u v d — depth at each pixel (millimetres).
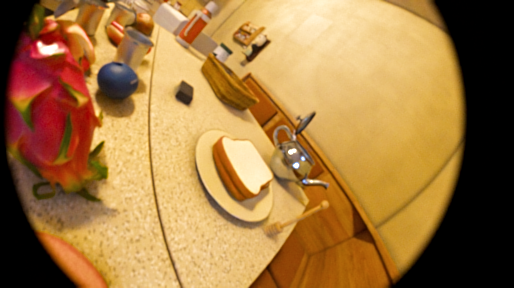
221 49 745
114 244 57
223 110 429
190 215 125
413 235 200
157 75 276
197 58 699
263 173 232
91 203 64
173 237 94
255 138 463
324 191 716
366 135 689
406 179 438
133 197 96
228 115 430
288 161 321
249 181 186
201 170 170
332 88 916
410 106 508
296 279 403
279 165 338
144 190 109
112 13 205
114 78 123
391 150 554
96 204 67
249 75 1385
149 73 256
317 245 605
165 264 70
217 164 198
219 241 121
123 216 77
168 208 114
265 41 1420
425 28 397
